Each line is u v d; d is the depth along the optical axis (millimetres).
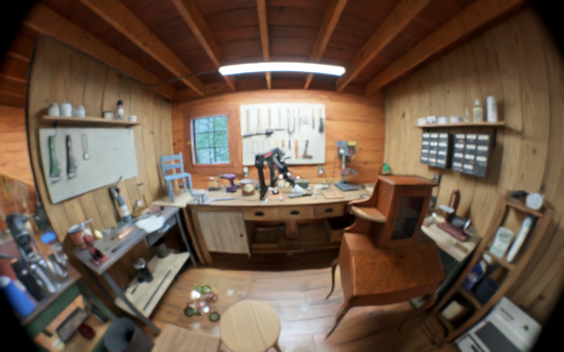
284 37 898
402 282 466
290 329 752
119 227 701
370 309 815
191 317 737
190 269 1304
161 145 1454
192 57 970
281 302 1024
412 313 483
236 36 833
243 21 683
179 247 1644
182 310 776
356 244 705
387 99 1629
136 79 815
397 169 1608
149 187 1243
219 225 1341
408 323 549
